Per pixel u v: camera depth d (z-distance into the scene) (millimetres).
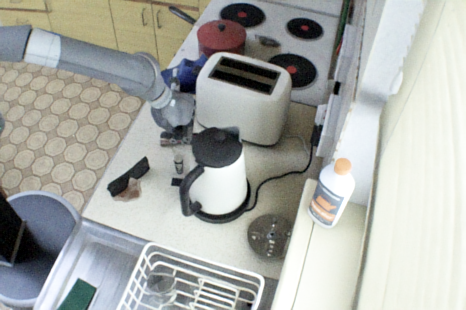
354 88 747
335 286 837
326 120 999
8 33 776
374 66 649
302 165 1206
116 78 890
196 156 950
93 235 1067
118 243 1056
